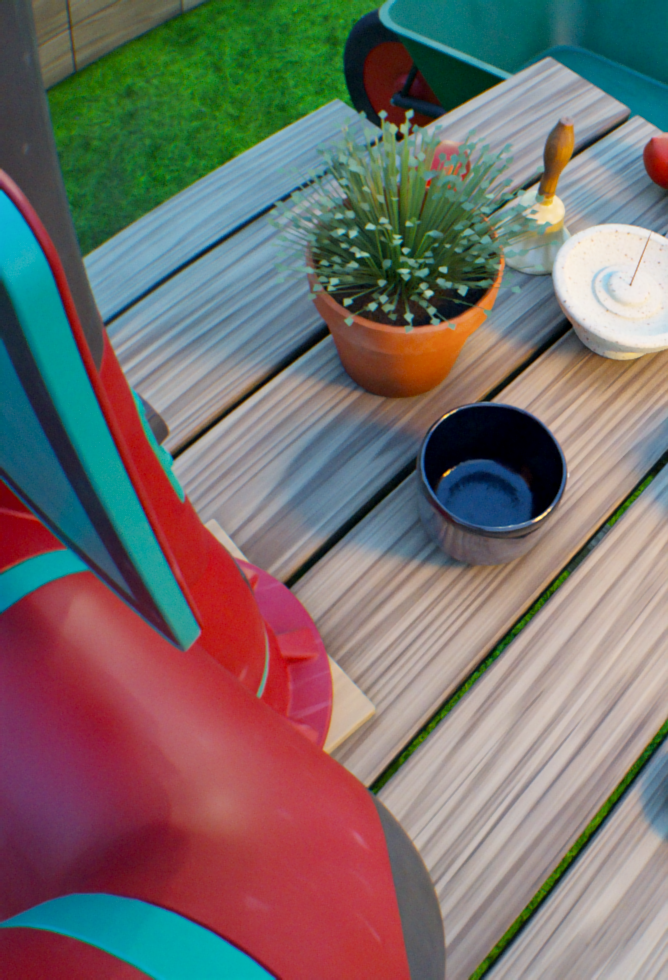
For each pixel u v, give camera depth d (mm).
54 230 205
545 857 597
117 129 1742
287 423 711
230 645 440
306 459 701
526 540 657
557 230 854
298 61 2004
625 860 612
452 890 566
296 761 254
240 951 156
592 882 597
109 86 1801
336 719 591
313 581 652
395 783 594
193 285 749
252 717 261
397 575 675
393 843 256
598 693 673
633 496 1651
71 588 246
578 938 573
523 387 797
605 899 593
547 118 993
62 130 1696
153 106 1805
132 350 698
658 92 1724
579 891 591
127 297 1051
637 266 794
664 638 713
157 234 1113
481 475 725
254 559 645
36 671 215
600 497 762
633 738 662
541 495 716
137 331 708
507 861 588
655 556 748
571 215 924
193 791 215
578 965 562
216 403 699
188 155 1761
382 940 207
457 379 782
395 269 662
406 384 729
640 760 1400
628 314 807
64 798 198
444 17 1460
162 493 342
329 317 646
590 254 828
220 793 218
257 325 748
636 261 847
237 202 1180
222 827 206
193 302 740
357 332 642
